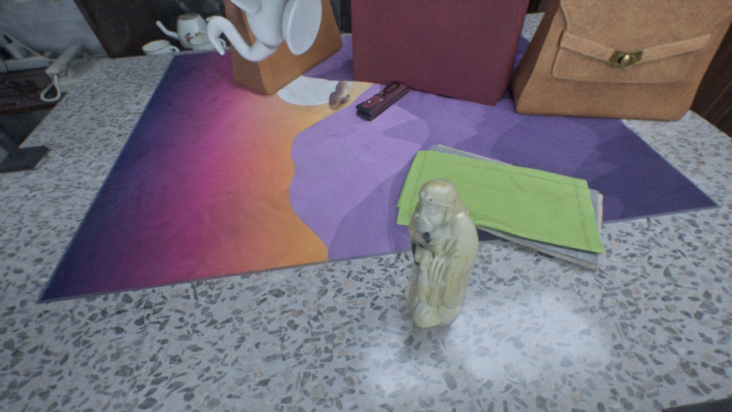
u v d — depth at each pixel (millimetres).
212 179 550
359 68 720
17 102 1098
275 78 712
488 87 627
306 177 541
